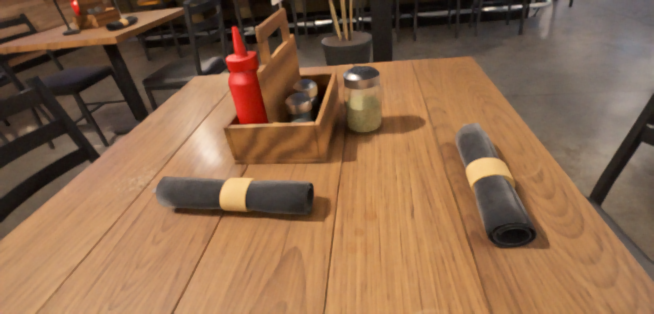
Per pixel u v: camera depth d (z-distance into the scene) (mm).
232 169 523
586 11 3853
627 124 1827
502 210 337
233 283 345
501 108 596
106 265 383
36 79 777
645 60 2519
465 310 295
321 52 3572
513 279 315
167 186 437
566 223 363
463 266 333
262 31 447
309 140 488
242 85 467
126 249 401
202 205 426
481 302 299
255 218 424
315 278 340
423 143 527
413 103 649
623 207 1336
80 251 406
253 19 4004
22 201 747
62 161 830
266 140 498
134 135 663
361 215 409
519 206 346
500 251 343
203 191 425
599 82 2292
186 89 855
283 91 536
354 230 389
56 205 492
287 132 485
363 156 515
